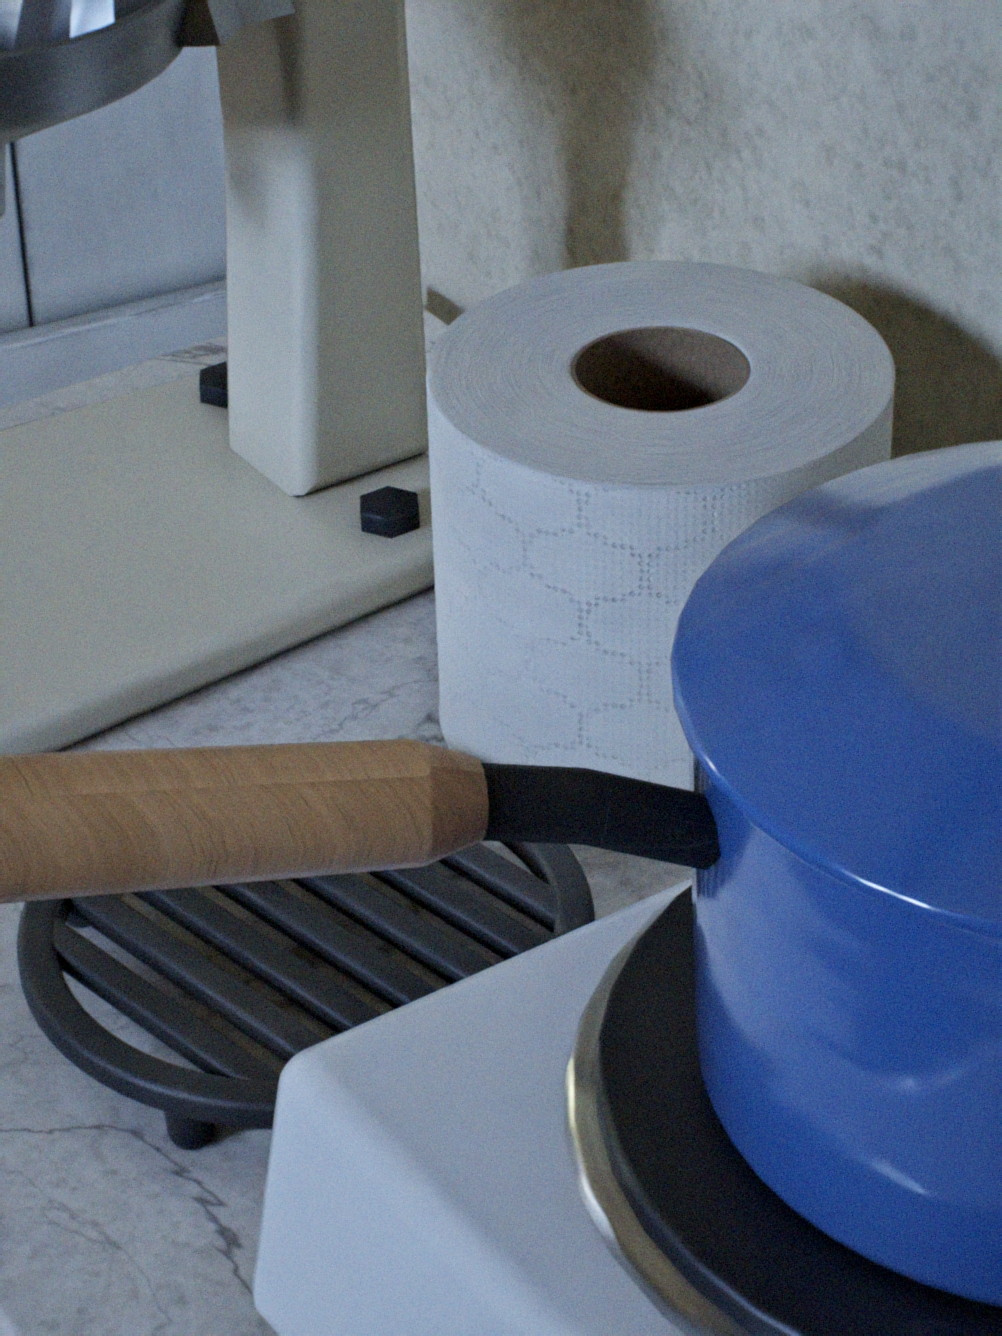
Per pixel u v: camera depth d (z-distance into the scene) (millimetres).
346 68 862
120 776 534
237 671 876
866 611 567
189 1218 711
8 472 938
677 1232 590
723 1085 598
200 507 921
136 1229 708
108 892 539
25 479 935
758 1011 572
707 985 595
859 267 877
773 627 573
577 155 973
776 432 781
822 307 830
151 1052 755
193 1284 694
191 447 948
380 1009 766
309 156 869
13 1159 727
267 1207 659
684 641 582
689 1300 585
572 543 775
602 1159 615
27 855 528
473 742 831
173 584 889
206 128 2245
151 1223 709
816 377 802
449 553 811
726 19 890
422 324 918
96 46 773
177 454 945
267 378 917
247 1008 740
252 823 537
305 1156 643
